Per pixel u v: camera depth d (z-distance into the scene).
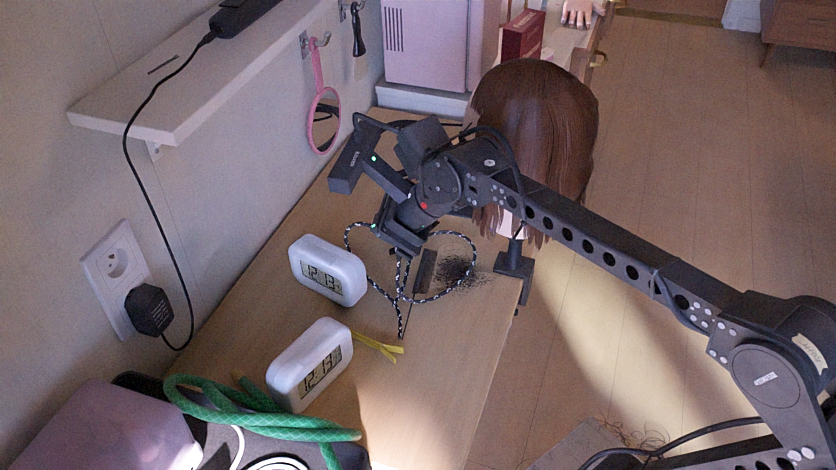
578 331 1.978
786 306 0.521
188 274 0.994
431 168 0.774
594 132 0.887
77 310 0.790
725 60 3.237
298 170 1.268
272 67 1.094
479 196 0.742
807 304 0.522
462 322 1.034
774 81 3.074
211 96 0.712
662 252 0.610
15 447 0.744
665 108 2.915
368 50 1.468
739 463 0.611
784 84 3.052
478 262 1.134
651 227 2.324
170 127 0.667
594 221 0.654
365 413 0.914
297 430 0.734
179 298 0.985
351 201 1.266
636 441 1.702
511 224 0.953
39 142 0.686
